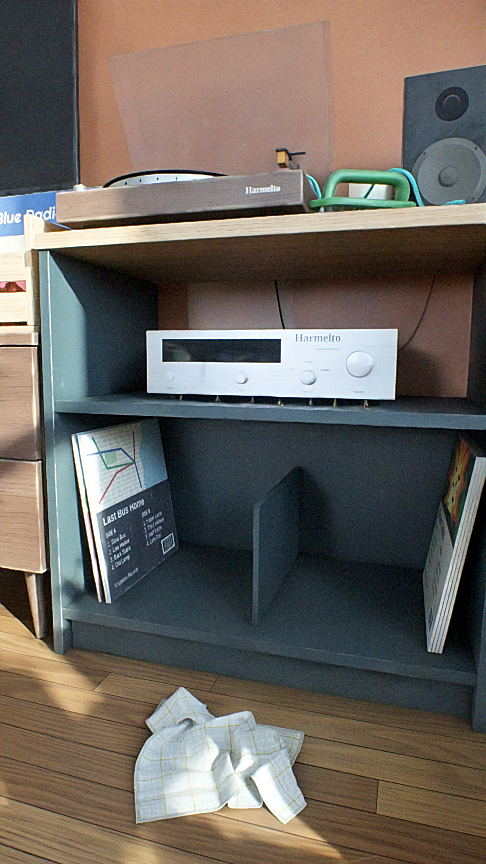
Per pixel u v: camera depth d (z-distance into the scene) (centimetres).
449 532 88.3
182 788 67.2
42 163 128.5
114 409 89.1
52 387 91.7
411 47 109.0
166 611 96.6
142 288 120.7
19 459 97.0
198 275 115.1
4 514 97.9
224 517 129.7
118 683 89.7
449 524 90.3
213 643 89.2
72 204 89.1
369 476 118.5
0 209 122.3
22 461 95.3
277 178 79.0
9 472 96.4
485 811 63.8
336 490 121.0
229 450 127.2
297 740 76.3
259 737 71.3
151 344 93.9
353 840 59.9
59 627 97.5
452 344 114.0
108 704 84.1
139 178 87.2
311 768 71.0
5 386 94.4
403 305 115.8
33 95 127.0
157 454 124.0
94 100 130.4
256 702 85.1
